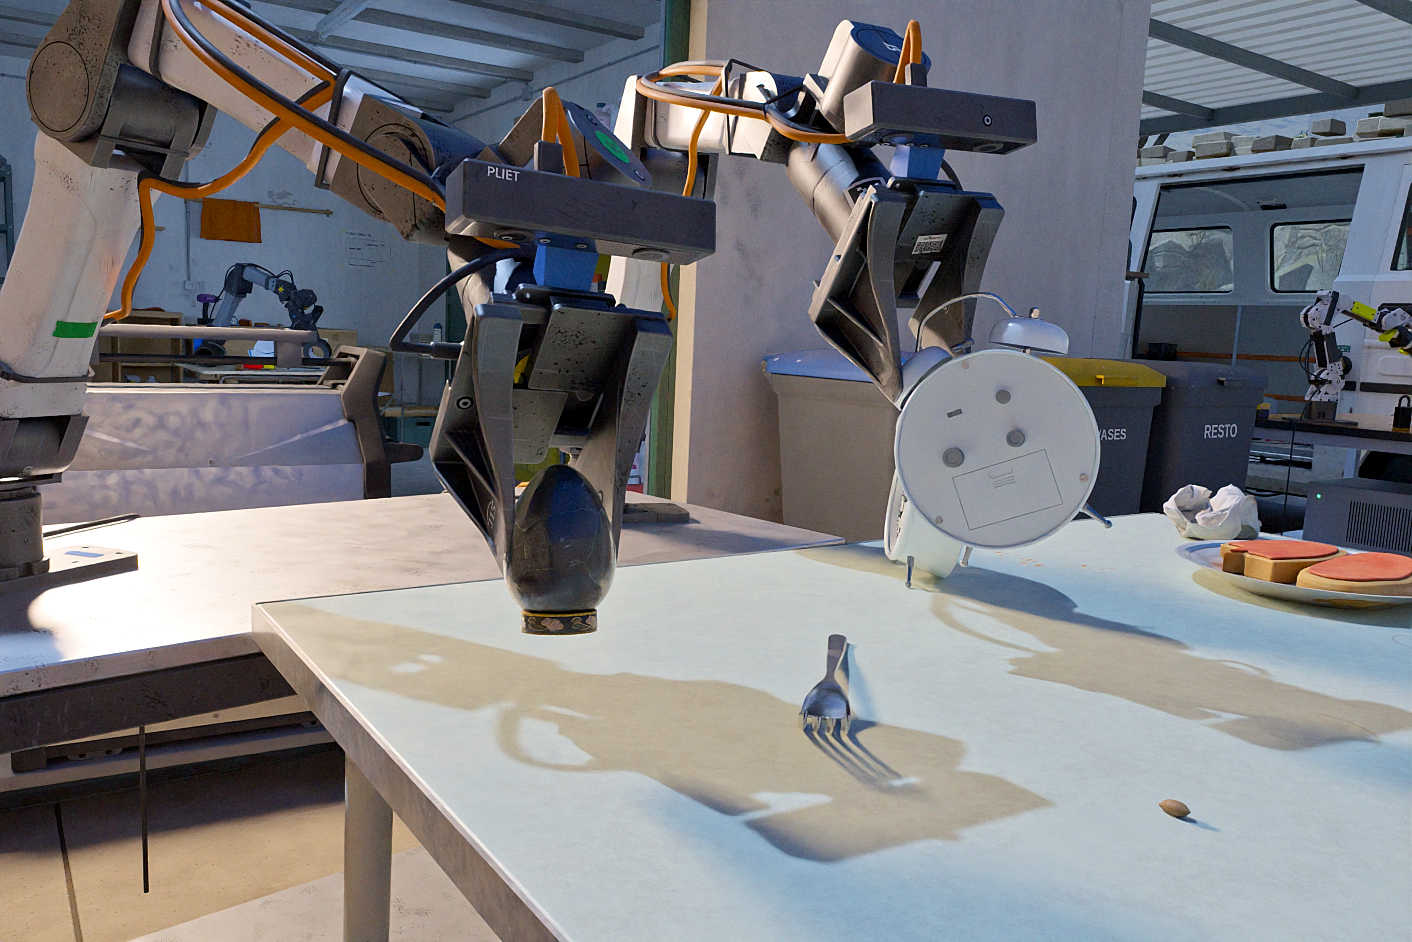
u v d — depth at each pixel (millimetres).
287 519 1106
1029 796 456
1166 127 8467
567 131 500
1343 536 3854
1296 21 5941
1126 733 535
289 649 616
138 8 644
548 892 362
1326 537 3903
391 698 540
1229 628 748
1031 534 620
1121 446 2783
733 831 412
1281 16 5865
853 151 717
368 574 886
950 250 690
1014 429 622
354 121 590
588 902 357
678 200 504
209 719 1981
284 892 1145
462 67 6701
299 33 6147
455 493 525
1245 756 512
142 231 714
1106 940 348
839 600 779
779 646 658
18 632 691
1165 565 957
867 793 452
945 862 395
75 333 744
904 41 640
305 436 2009
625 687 571
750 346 2783
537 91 6894
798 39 2738
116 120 671
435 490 5875
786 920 351
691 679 589
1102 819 437
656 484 2761
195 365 4428
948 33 3022
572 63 6518
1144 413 2814
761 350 2804
